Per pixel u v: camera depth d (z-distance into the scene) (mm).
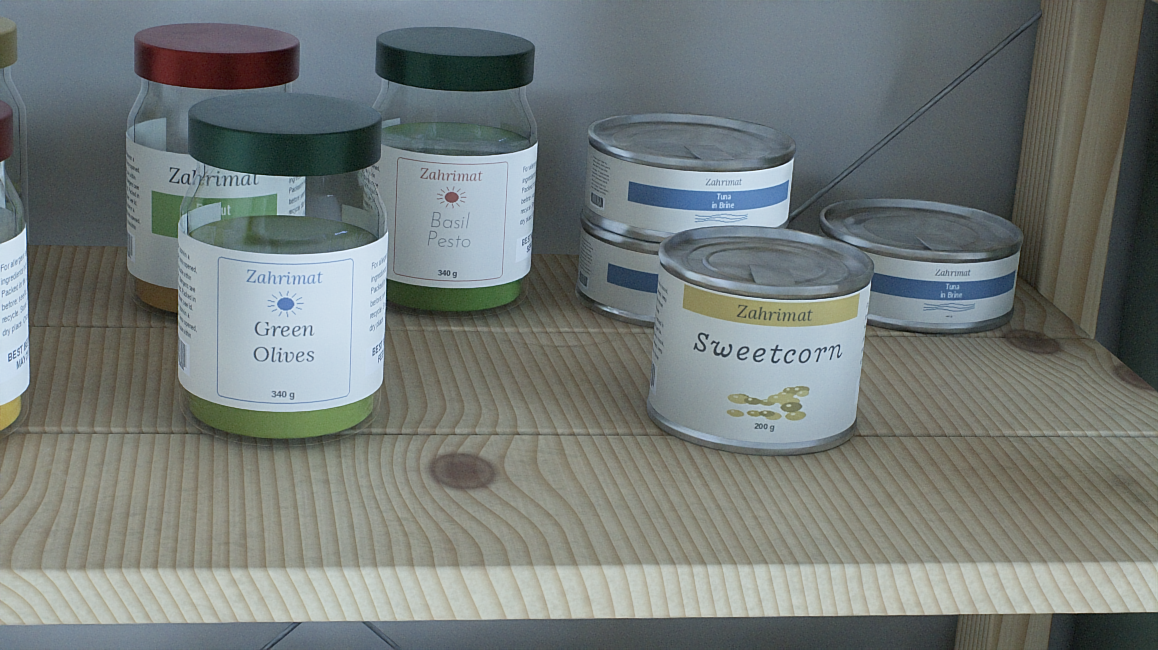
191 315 678
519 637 1013
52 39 886
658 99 935
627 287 832
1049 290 925
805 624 1035
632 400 749
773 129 871
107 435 685
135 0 886
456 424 715
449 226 809
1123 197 985
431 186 805
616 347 805
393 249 819
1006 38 925
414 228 812
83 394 720
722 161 810
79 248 888
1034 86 930
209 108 678
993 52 925
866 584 626
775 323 689
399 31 834
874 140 957
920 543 642
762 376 695
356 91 913
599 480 674
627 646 1024
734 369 696
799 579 622
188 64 768
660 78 932
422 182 805
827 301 692
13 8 879
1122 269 997
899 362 810
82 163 905
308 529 623
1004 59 953
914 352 823
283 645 996
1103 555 642
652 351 736
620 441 709
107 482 648
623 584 613
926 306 843
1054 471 708
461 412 726
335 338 675
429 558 609
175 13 890
